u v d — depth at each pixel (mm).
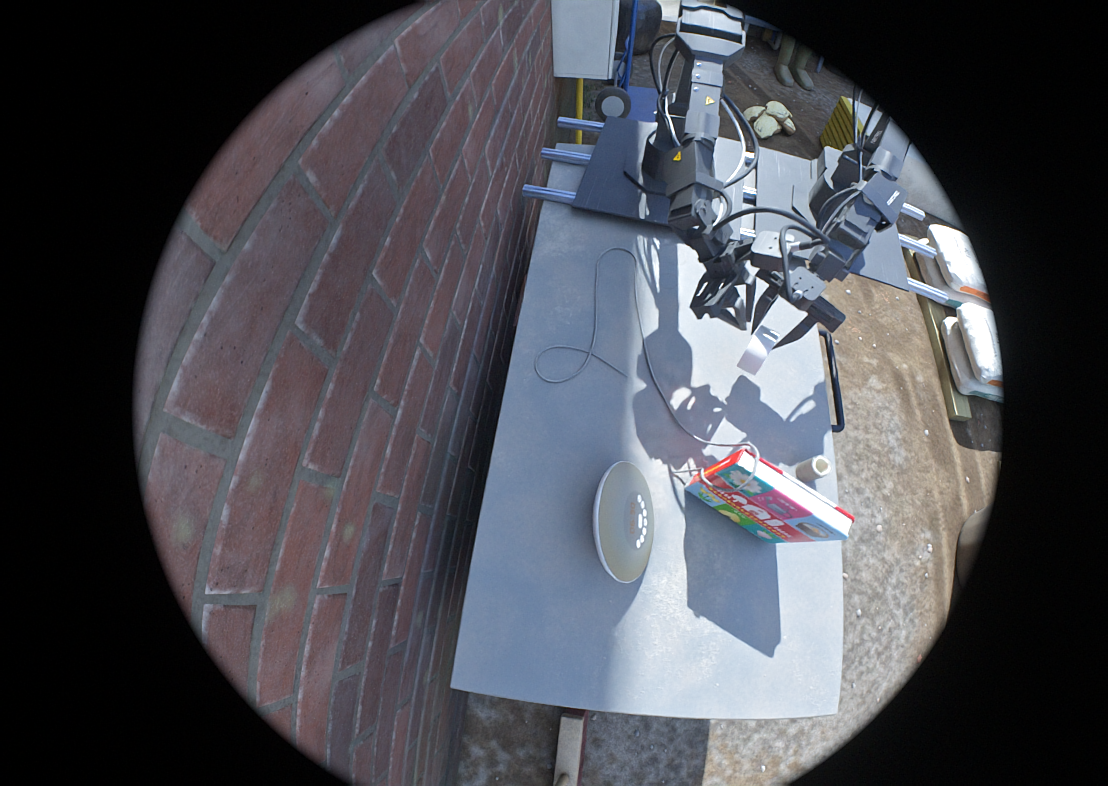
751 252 462
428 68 436
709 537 602
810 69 2384
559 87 1433
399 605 559
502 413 680
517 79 834
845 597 1143
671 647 545
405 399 521
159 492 188
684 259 803
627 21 2043
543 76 1114
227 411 242
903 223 1756
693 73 459
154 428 184
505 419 676
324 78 263
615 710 514
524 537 604
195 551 217
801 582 573
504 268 982
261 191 238
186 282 194
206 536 229
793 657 533
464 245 672
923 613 1103
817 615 554
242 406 255
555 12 1045
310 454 339
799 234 799
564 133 1736
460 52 512
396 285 460
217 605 234
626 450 654
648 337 734
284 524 312
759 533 573
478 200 713
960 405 1329
